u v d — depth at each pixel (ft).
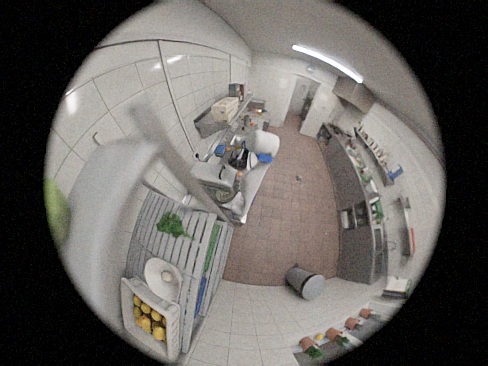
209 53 1.337
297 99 12.059
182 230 1.097
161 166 1.643
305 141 9.991
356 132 4.931
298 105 12.853
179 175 0.471
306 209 5.911
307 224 5.378
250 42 2.514
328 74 3.952
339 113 6.680
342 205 5.229
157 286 0.523
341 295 1.241
